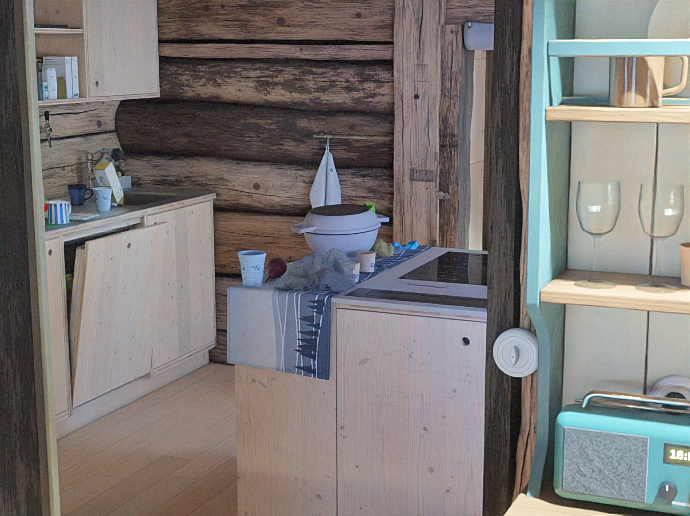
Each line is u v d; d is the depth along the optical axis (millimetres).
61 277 4578
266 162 5616
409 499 3254
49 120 5368
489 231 1932
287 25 5349
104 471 4346
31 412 2620
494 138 1901
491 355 1969
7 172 2481
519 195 1927
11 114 2480
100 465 4409
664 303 1636
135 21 5449
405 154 5162
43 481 2696
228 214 5700
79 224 4647
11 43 2464
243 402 3431
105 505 4019
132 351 5054
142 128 5805
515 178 1897
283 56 5392
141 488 4175
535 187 1681
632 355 1854
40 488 2672
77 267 4573
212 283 5729
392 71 5204
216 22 5505
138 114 5818
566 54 1631
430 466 3208
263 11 5391
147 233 4924
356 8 5197
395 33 5081
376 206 5363
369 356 3227
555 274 1806
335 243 3639
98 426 4870
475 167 7757
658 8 1718
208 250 5668
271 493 3447
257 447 3438
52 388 2684
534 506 1781
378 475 3283
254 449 3444
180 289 5444
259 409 3411
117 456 4507
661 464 1702
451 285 3392
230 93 5579
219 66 5585
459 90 5040
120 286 4826
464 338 3151
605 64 1790
